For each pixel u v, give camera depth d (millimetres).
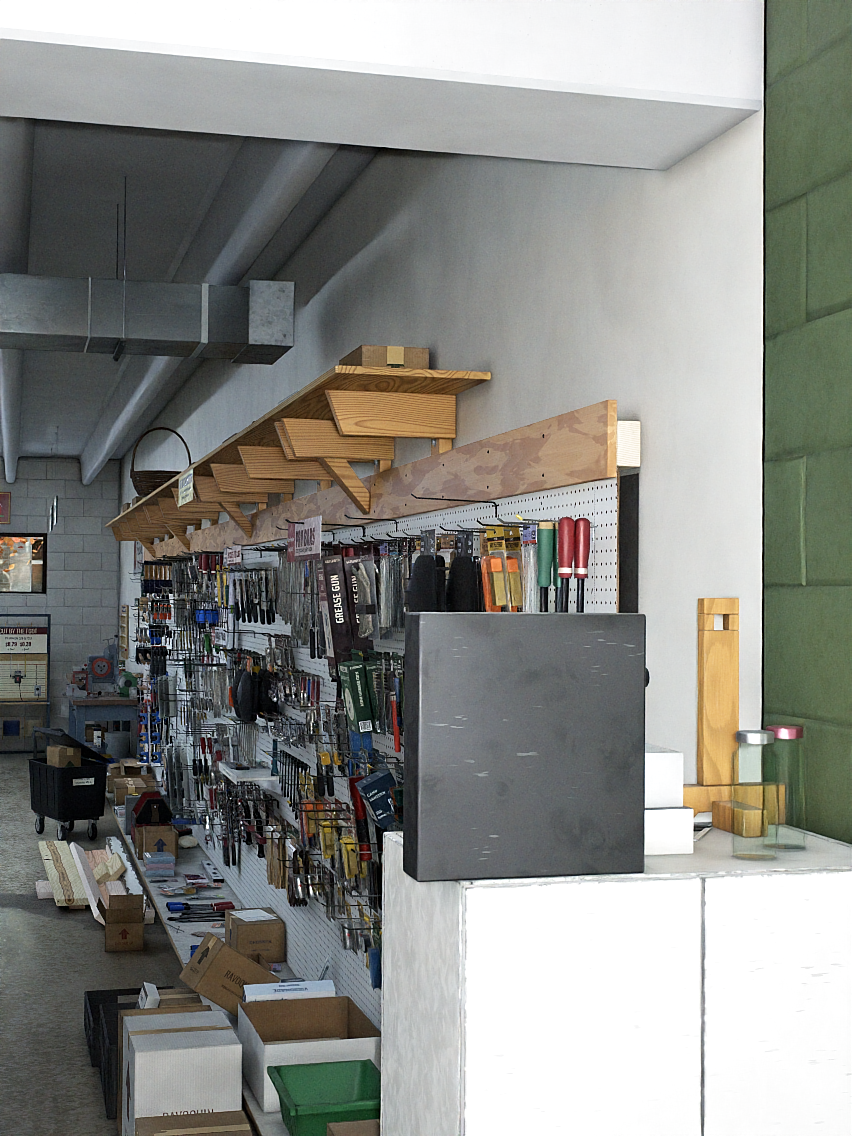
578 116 2632
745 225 2635
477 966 1918
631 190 3126
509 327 3887
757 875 2017
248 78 2450
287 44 2375
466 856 1946
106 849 10719
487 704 1956
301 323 6713
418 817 1931
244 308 5782
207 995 5541
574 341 3434
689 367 2847
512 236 3872
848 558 2298
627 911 1970
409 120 2661
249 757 7395
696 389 2816
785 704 2479
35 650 17163
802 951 2031
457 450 4070
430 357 4622
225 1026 4947
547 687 1977
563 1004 1946
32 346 5879
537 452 3448
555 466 3332
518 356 3814
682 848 2160
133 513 11176
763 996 2015
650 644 3004
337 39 2396
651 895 1978
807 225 2428
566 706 1983
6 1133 5268
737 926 2008
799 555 2439
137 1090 4671
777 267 2523
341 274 5901
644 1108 1971
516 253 3840
